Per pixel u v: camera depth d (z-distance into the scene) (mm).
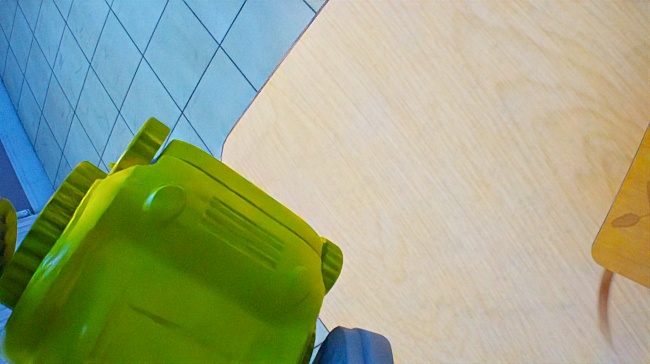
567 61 191
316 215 297
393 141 253
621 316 200
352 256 288
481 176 228
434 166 242
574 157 199
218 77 1349
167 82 1496
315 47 268
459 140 231
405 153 250
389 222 266
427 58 230
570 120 197
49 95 2077
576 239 207
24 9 2092
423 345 272
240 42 1267
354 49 253
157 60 1503
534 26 196
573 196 203
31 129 2309
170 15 1416
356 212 278
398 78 242
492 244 233
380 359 76
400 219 262
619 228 161
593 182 197
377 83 250
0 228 77
